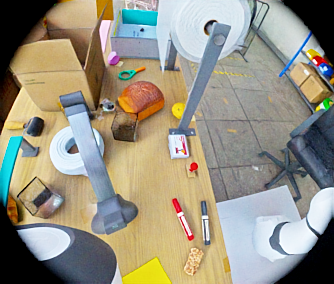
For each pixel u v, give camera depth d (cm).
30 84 45.8
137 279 36.6
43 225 9.5
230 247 55.6
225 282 38.8
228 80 232.9
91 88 53.8
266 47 336.8
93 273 7.0
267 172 159.3
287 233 44.3
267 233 52.9
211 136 172.0
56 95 52.0
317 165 106.1
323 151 121.1
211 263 41.2
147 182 50.7
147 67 81.9
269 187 144.8
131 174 51.3
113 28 77.9
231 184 146.2
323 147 124.0
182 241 43.4
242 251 55.3
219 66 249.7
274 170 162.0
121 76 75.1
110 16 235.1
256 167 160.2
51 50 36.3
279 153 175.4
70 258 6.9
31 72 42.2
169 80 79.0
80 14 55.4
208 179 54.6
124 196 47.4
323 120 121.8
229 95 214.2
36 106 58.7
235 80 236.3
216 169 151.9
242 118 194.7
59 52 37.5
